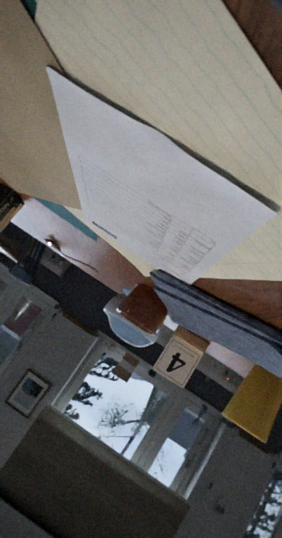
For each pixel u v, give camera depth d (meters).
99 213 0.305
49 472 2.349
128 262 0.414
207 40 0.100
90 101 0.159
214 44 0.100
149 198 0.217
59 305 2.716
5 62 0.176
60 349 2.624
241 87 0.108
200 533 2.370
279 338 0.290
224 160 0.144
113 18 0.113
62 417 2.454
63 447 2.400
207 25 0.096
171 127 0.145
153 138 0.158
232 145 0.133
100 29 0.120
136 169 0.194
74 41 0.133
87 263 0.606
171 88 0.126
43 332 2.608
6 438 2.416
